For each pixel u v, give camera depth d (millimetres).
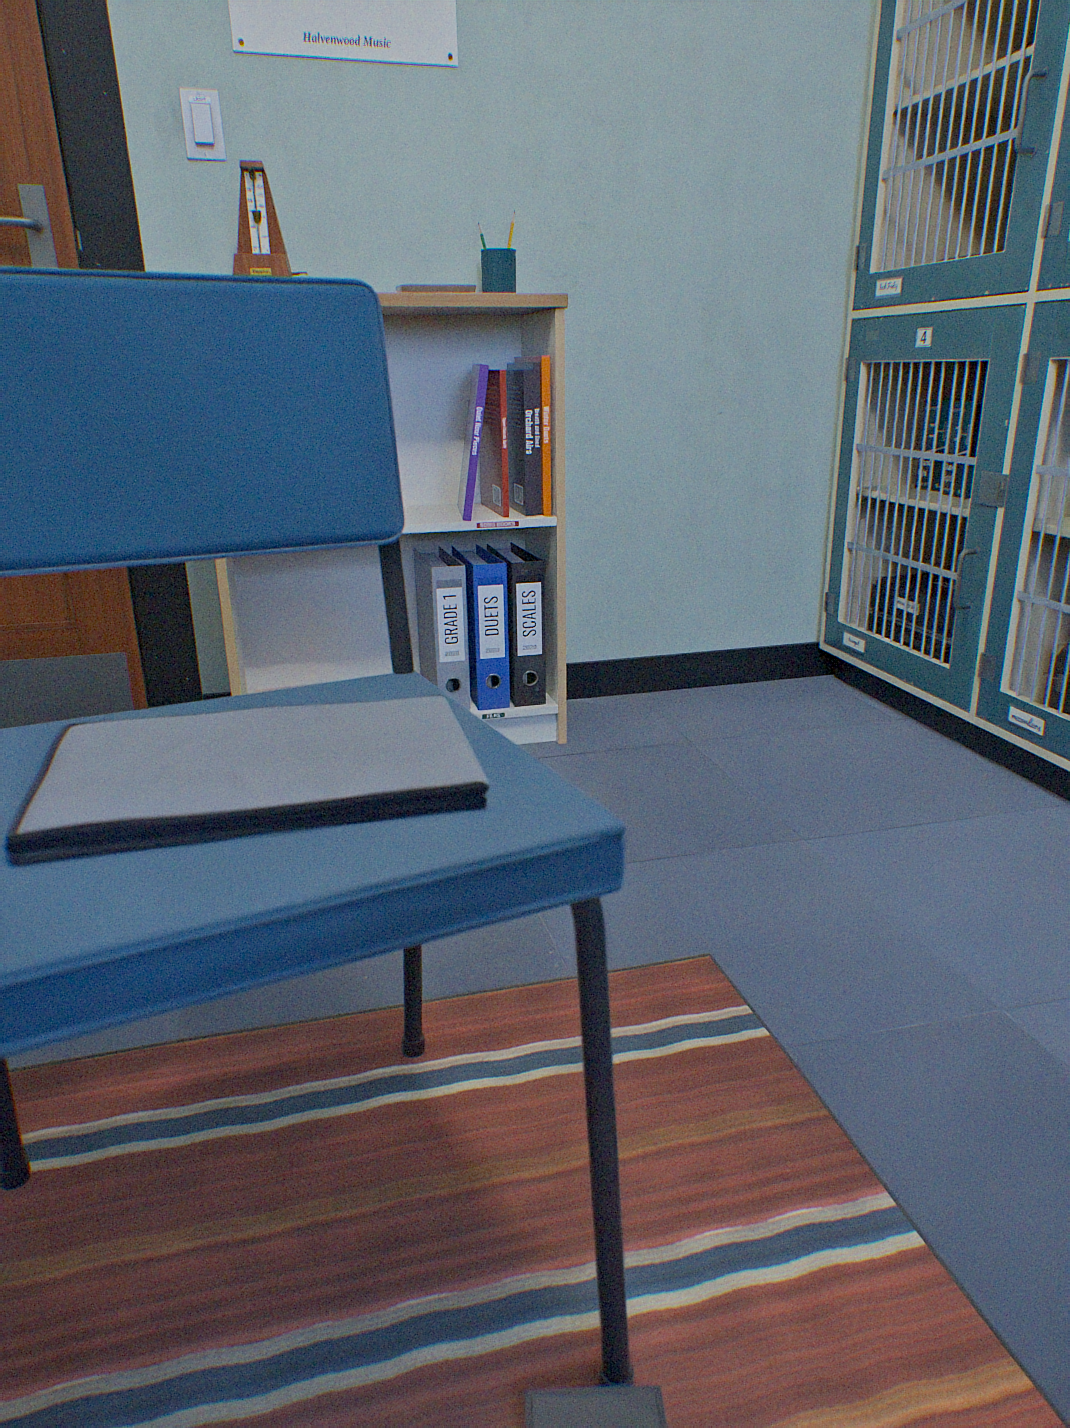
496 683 2251
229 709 890
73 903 571
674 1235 960
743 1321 876
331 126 2002
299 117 1984
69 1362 853
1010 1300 902
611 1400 776
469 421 2059
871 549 2348
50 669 2181
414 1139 1080
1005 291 1860
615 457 2348
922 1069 1186
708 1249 945
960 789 1949
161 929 542
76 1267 940
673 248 2237
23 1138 1095
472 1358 847
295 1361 847
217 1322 883
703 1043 1225
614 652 2501
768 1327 871
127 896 577
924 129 2249
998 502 1916
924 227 2317
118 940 533
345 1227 975
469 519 1998
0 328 788
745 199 2244
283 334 878
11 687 2173
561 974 1374
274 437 885
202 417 858
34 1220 992
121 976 534
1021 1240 961
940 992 1328
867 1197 1002
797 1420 797
